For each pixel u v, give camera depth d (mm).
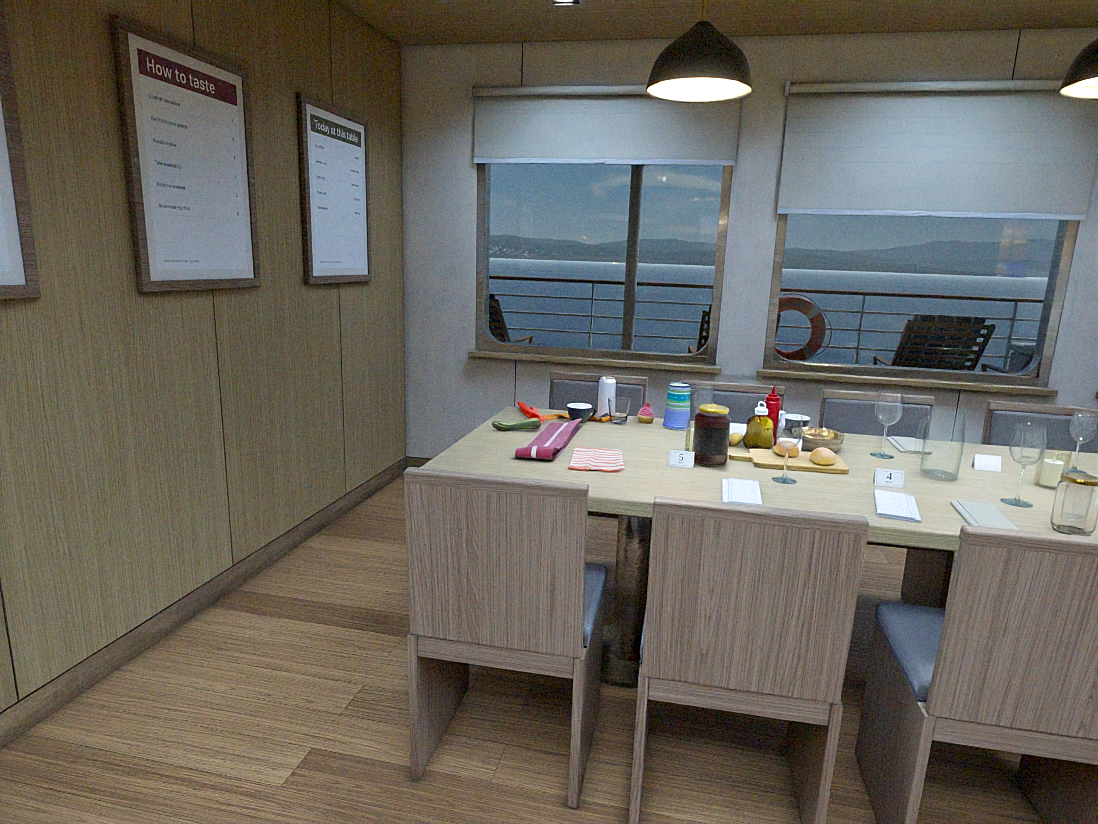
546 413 2744
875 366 3695
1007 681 1416
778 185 3570
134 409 2222
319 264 3172
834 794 1821
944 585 2504
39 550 1936
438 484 1578
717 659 1525
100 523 2129
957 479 2067
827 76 3420
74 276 1974
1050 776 1734
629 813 1668
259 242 2769
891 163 3424
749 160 3574
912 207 3445
